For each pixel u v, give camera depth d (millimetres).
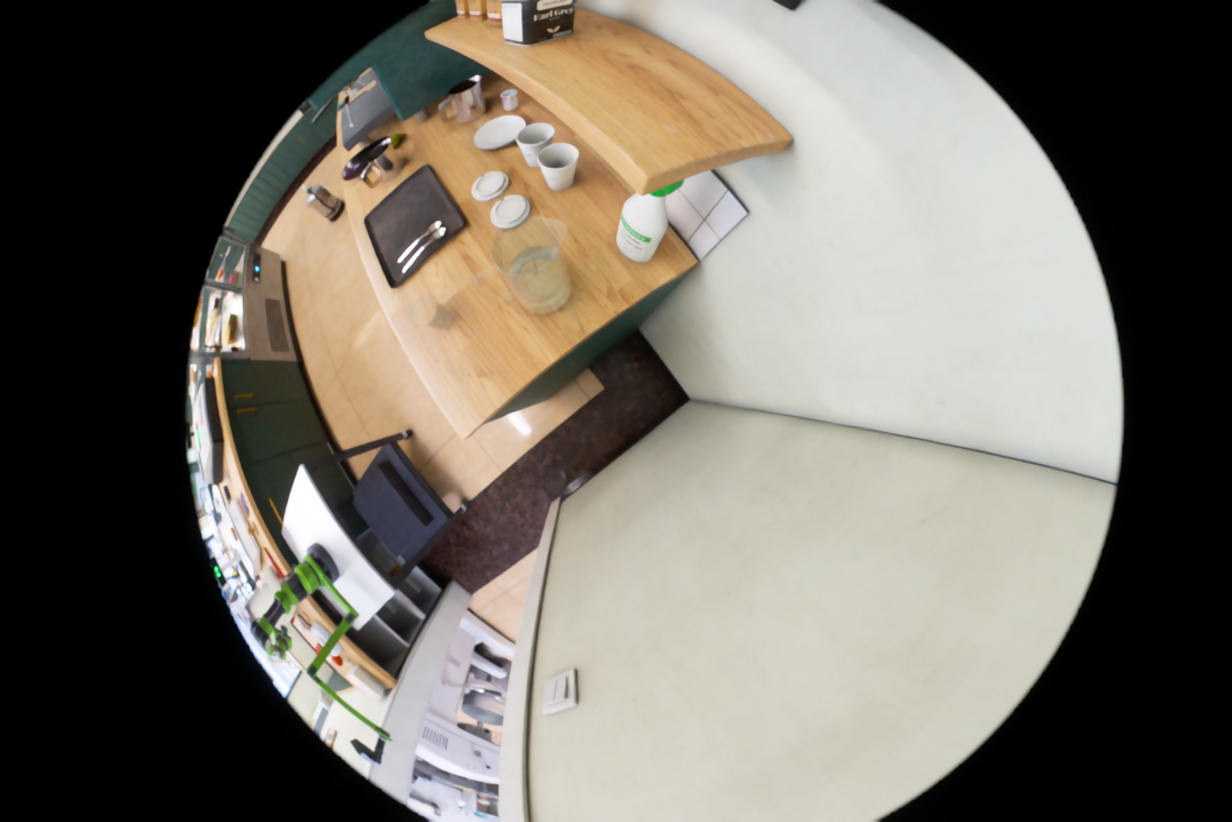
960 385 223
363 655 412
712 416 1069
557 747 207
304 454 721
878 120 108
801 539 376
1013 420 152
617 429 1478
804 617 263
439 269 434
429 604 1100
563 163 436
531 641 487
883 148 131
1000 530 132
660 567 530
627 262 523
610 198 498
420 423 1226
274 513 367
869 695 122
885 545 263
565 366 714
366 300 1046
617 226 510
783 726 147
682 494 732
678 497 732
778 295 451
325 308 937
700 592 412
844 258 285
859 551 287
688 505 669
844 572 278
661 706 244
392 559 1099
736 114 183
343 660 346
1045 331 72
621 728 226
